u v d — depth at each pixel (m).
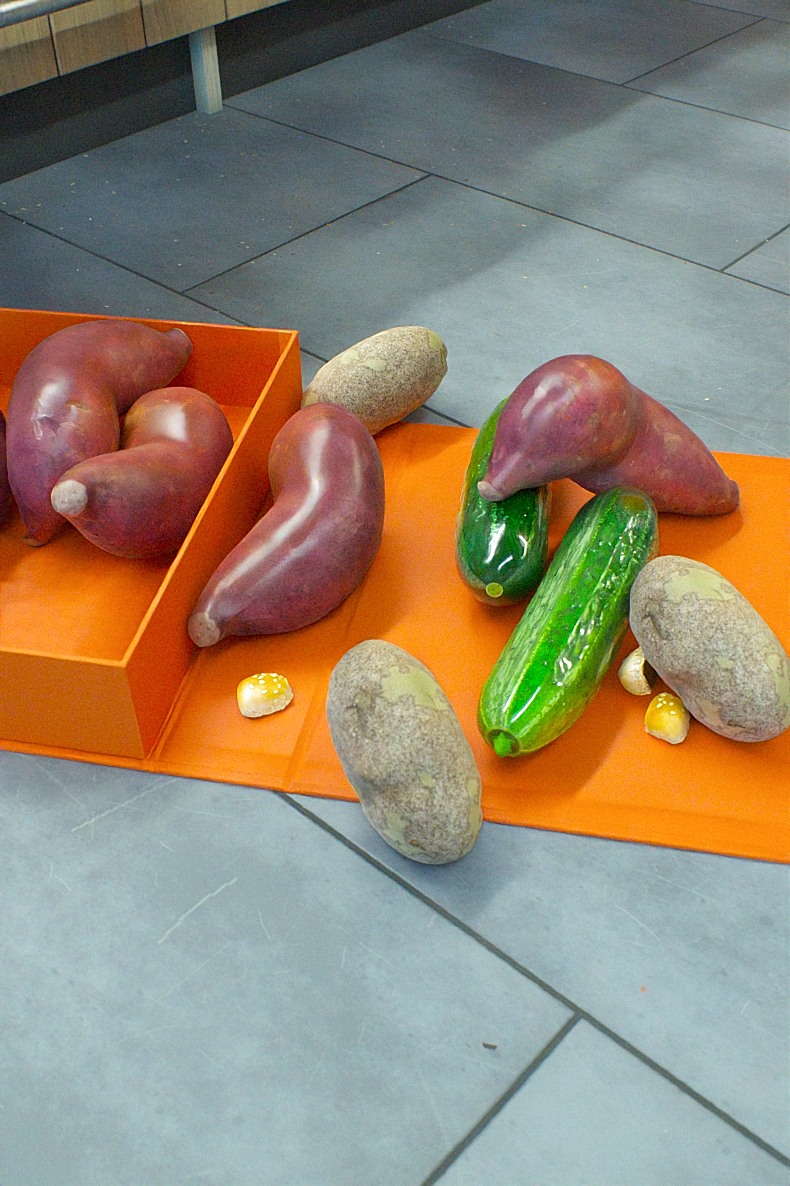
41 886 0.571
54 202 1.134
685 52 1.401
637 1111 0.484
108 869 0.577
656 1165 0.468
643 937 0.543
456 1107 0.488
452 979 0.530
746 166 1.159
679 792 0.599
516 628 0.631
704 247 1.036
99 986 0.531
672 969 0.531
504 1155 0.473
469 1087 0.494
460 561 0.676
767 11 1.508
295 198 1.126
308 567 0.656
